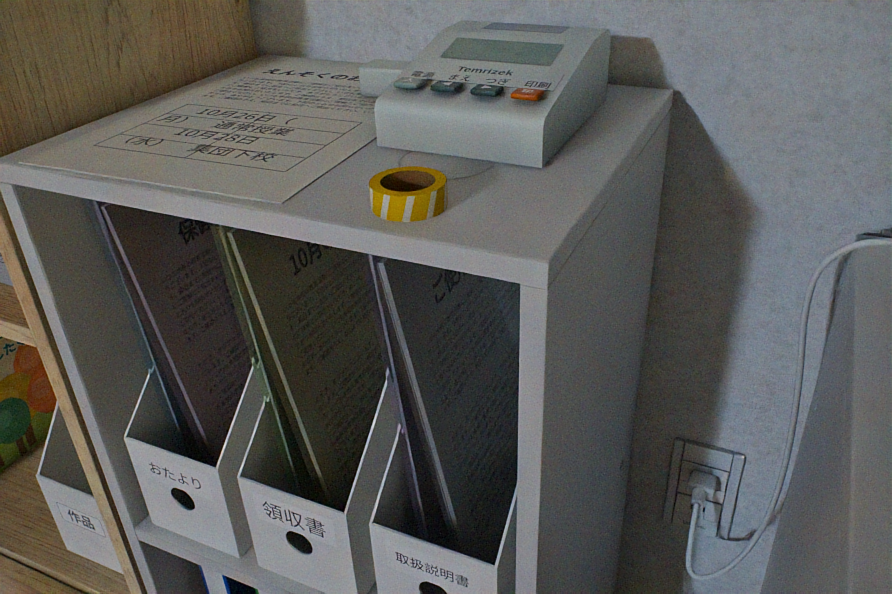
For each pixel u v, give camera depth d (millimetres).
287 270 596
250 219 455
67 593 846
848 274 615
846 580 340
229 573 682
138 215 617
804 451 673
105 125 597
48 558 875
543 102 483
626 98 610
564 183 466
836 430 484
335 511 584
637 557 928
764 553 841
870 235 631
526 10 663
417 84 509
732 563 740
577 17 647
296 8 760
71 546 875
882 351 480
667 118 625
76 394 644
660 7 615
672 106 649
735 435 783
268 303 577
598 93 578
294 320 604
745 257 686
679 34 619
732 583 883
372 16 728
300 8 758
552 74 508
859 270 568
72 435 683
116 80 635
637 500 883
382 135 523
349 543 597
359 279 681
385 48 739
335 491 655
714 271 705
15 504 950
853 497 378
